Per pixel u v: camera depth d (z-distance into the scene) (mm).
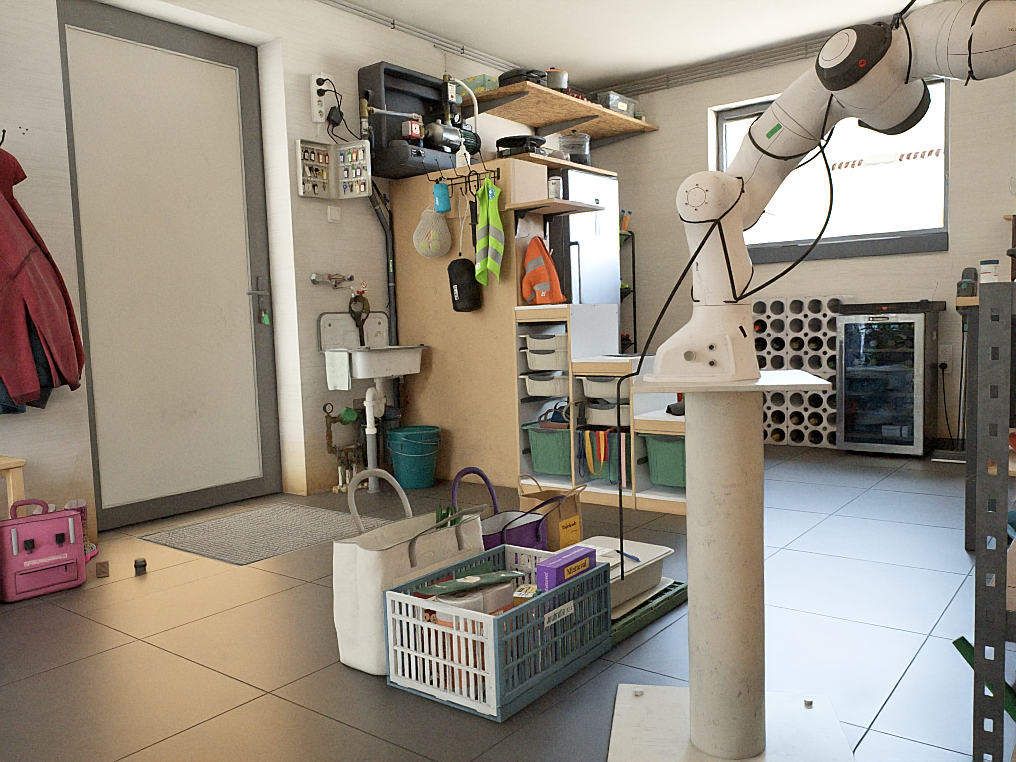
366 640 2036
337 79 4354
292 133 4134
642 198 6100
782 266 5509
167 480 3870
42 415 3228
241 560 3121
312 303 4260
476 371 4376
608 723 1767
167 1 3594
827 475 4334
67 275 3290
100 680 2076
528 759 1634
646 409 3775
